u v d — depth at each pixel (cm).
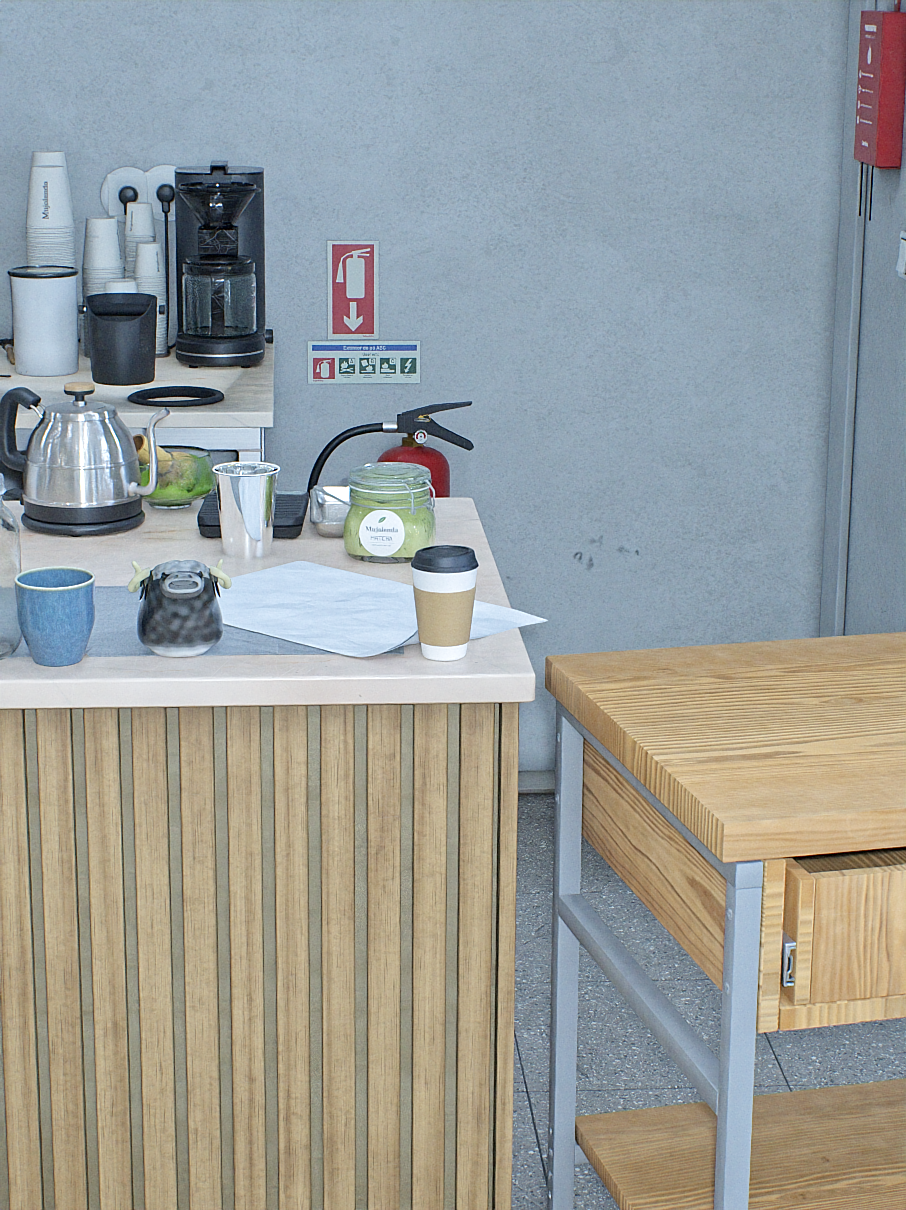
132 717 236.0
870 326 458.5
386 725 237.9
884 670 236.1
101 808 238.1
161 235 472.9
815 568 499.4
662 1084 367.8
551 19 467.4
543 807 487.9
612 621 499.4
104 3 461.0
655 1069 372.8
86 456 285.7
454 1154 252.8
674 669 236.0
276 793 238.9
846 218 468.5
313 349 480.5
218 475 276.1
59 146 467.2
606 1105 361.0
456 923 246.1
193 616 235.9
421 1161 250.3
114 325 423.9
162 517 298.1
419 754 238.9
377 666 236.0
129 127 467.2
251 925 242.3
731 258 481.7
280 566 273.8
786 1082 369.1
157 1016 244.2
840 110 475.7
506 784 240.3
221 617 239.2
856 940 199.4
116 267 452.5
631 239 479.4
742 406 489.6
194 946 242.5
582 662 238.1
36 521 288.8
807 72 473.3
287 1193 250.2
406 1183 253.3
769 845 195.5
